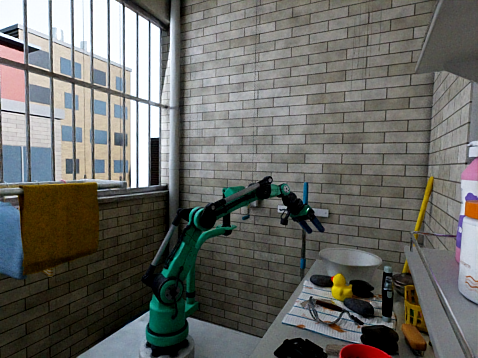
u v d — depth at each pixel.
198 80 2.288
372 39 1.731
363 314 0.896
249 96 2.101
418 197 1.666
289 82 1.966
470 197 0.458
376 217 1.769
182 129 2.380
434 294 0.361
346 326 0.849
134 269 2.118
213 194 2.278
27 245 0.999
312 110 1.907
